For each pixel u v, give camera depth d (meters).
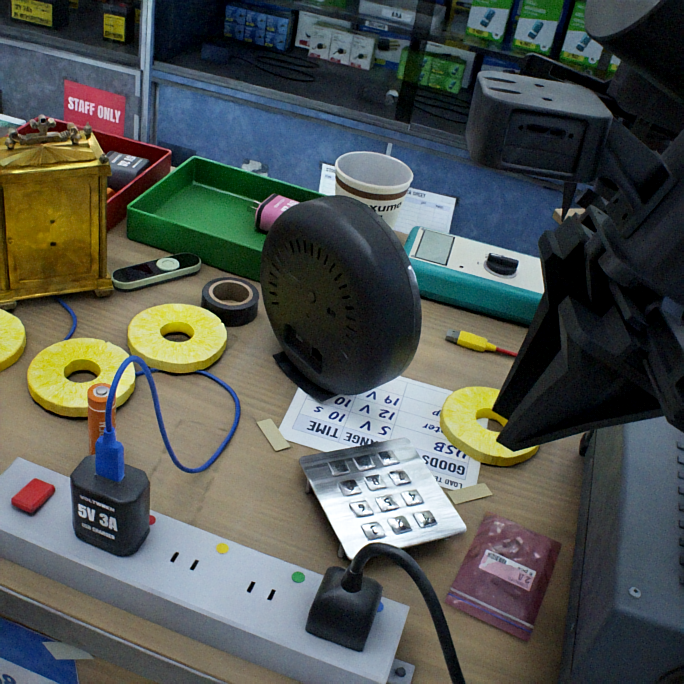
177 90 2.053
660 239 0.301
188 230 0.773
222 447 0.593
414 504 0.550
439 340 0.739
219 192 0.899
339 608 0.431
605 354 0.297
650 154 0.306
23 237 0.659
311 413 0.638
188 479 0.568
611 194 0.890
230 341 0.698
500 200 1.904
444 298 0.780
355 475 0.567
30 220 0.653
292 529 0.544
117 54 2.035
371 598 0.436
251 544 0.530
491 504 0.586
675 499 0.469
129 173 0.856
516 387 0.378
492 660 0.481
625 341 0.297
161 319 0.689
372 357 0.585
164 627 0.472
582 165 0.289
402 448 0.594
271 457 0.596
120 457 0.444
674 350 0.288
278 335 0.665
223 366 0.670
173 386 0.643
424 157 1.913
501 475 0.611
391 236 0.582
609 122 0.285
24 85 2.148
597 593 0.443
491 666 0.478
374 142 1.952
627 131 0.303
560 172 0.292
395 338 0.576
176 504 0.548
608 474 0.518
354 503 0.544
